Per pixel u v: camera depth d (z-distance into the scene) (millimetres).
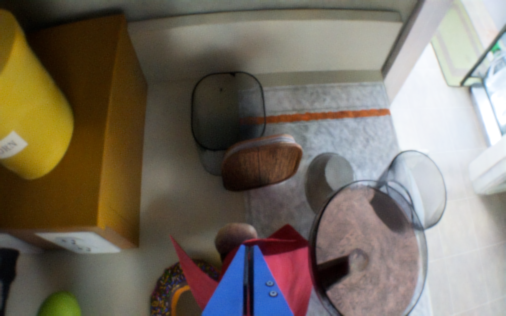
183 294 372
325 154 436
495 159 1252
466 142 1524
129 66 385
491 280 1262
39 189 271
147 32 391
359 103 476
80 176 279
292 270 247
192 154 439
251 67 476
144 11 388
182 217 406
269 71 489
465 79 1603
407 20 443
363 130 460
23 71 209
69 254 379
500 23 1833
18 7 336
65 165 282
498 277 1267
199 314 364
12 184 271
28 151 240
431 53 1733
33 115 229
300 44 444
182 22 395
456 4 1920
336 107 472
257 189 421
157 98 469
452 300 1231
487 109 1610
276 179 414
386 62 527
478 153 1504
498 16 1843
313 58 472
